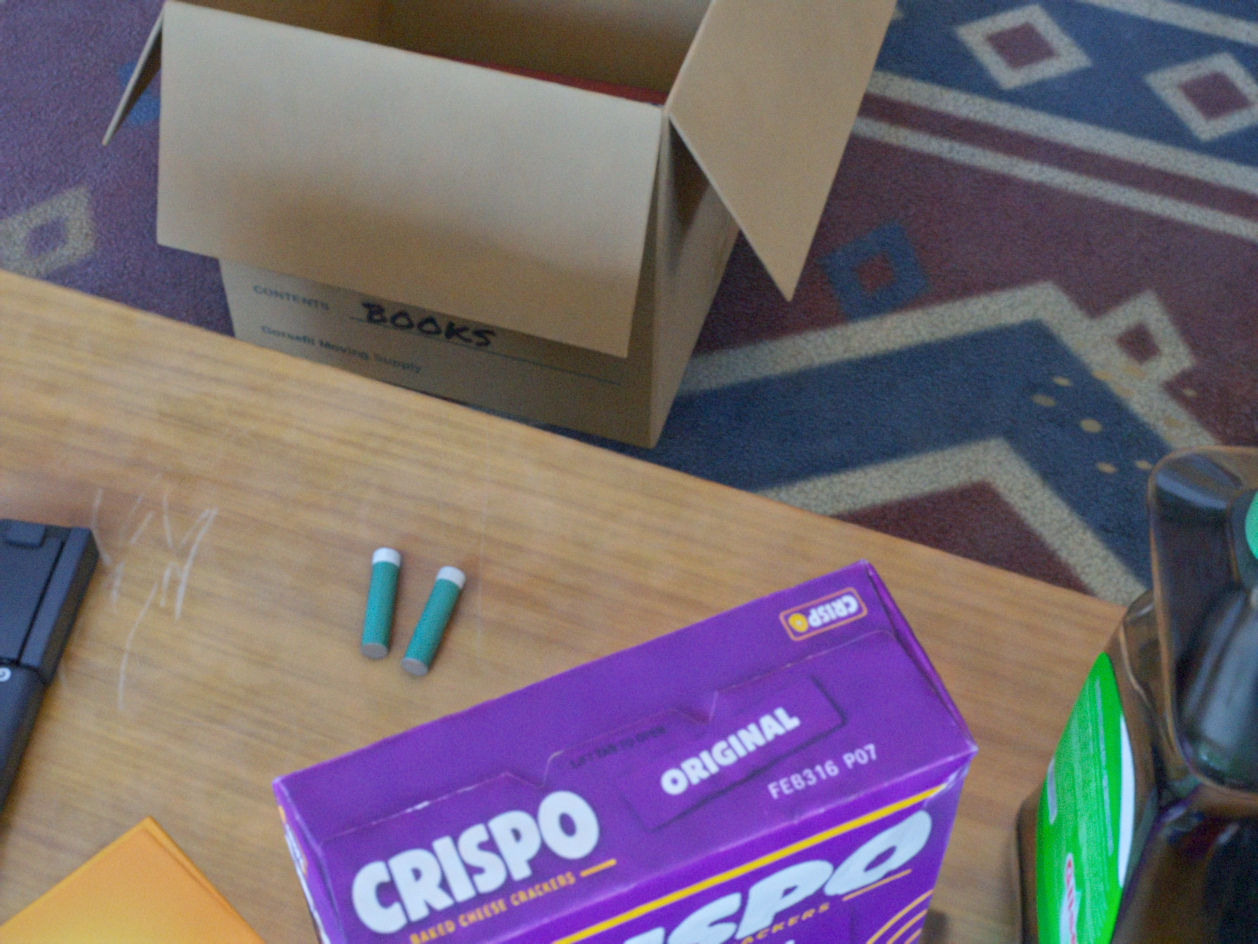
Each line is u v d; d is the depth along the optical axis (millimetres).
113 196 1472
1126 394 1369
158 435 796
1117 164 1509
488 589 753
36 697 708
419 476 785
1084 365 1385
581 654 736
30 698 704
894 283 1430
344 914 443
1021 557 1284
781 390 1367
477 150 1130
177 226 1205
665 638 489
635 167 1109
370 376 1366
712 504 779
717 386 1368
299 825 457
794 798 463
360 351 1347
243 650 734
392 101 1131
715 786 464
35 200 1469
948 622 747
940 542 1291
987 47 1589
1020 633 744
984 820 696
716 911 466
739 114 1160
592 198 1124
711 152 1129
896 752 471
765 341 1394
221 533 767
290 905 673
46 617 721
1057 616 749
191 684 725
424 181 1148
